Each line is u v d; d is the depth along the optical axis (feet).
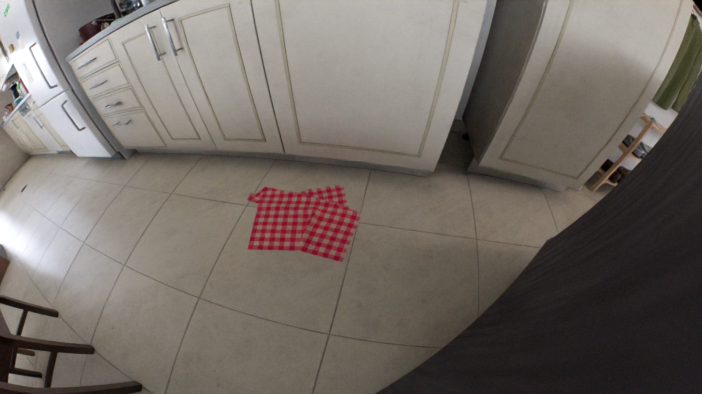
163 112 2.694
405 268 2.480
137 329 1.903
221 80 2.186
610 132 1.752
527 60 1.576
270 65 1.984
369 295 2.301
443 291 2.294
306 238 2.714
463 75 1.720
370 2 1.300
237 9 1.413
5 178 4.387
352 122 2.500
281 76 2.094
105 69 1.916
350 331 2.068
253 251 2.624
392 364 1.843
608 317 0.422
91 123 2.791
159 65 1.971
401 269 2.475
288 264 2.526
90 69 1.862
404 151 2.721
